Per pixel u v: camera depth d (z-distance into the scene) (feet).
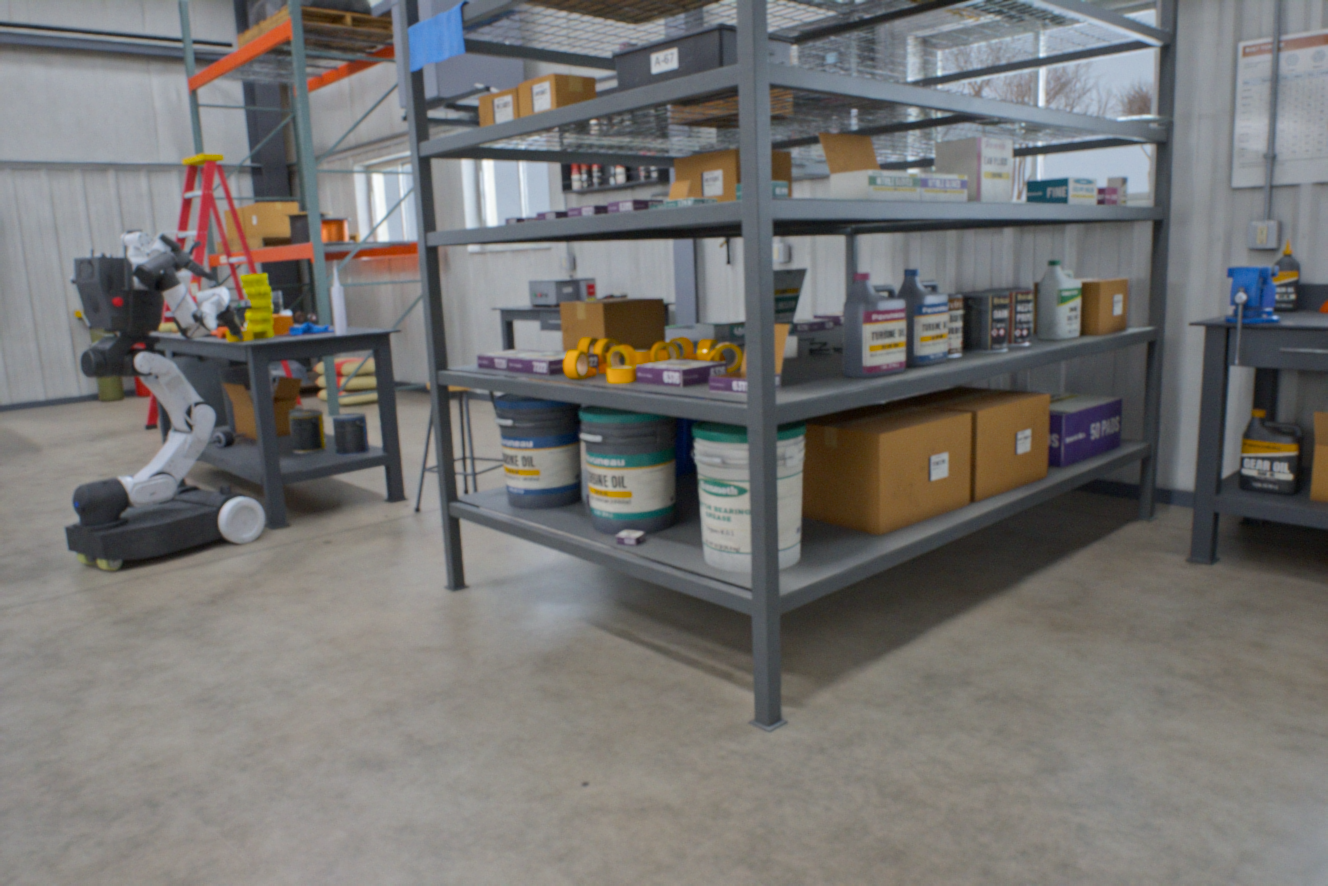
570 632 9.783
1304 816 6.048
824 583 7.899
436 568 12.058
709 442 8.022
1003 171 9.605
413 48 9.955
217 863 6.101
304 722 8.029
